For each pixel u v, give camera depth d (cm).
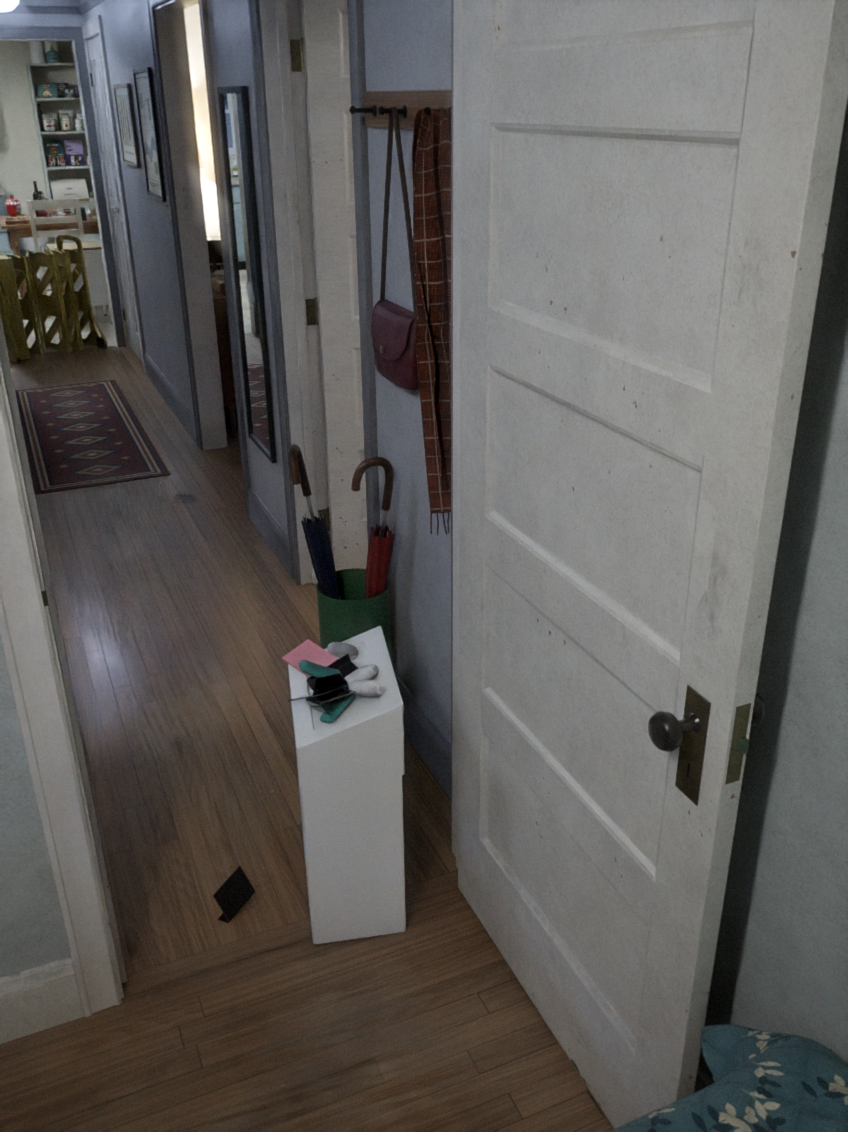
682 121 112.7
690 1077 153.3
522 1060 190.8
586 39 127.5
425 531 247.8
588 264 137.2
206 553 404.7
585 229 136.3
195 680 316.5
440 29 192.5
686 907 141.4
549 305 148.7
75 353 725.7
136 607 362.3
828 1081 123.9
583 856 171.0
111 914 200.4
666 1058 154.6
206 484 476.9
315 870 208.0
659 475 130.7
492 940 217.9
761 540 114.0
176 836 249.7
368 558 261.6
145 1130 178.6
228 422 550.9
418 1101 183.2
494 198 157.1
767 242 103.8
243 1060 191.4
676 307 121.2
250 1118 180.5
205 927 222.2
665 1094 157.0
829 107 95.0
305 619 352.7
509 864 202.4
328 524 371.3
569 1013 185.6
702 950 141.3
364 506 370.8
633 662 142.9
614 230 130.2
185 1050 193.6
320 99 308.2
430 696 266.2
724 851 134.3
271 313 339.9
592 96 127.6
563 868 179.2
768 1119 119.7
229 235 383.7
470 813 214.8
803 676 130.8
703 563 123.6
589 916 173.0
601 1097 179.2
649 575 137.0
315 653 220.7
